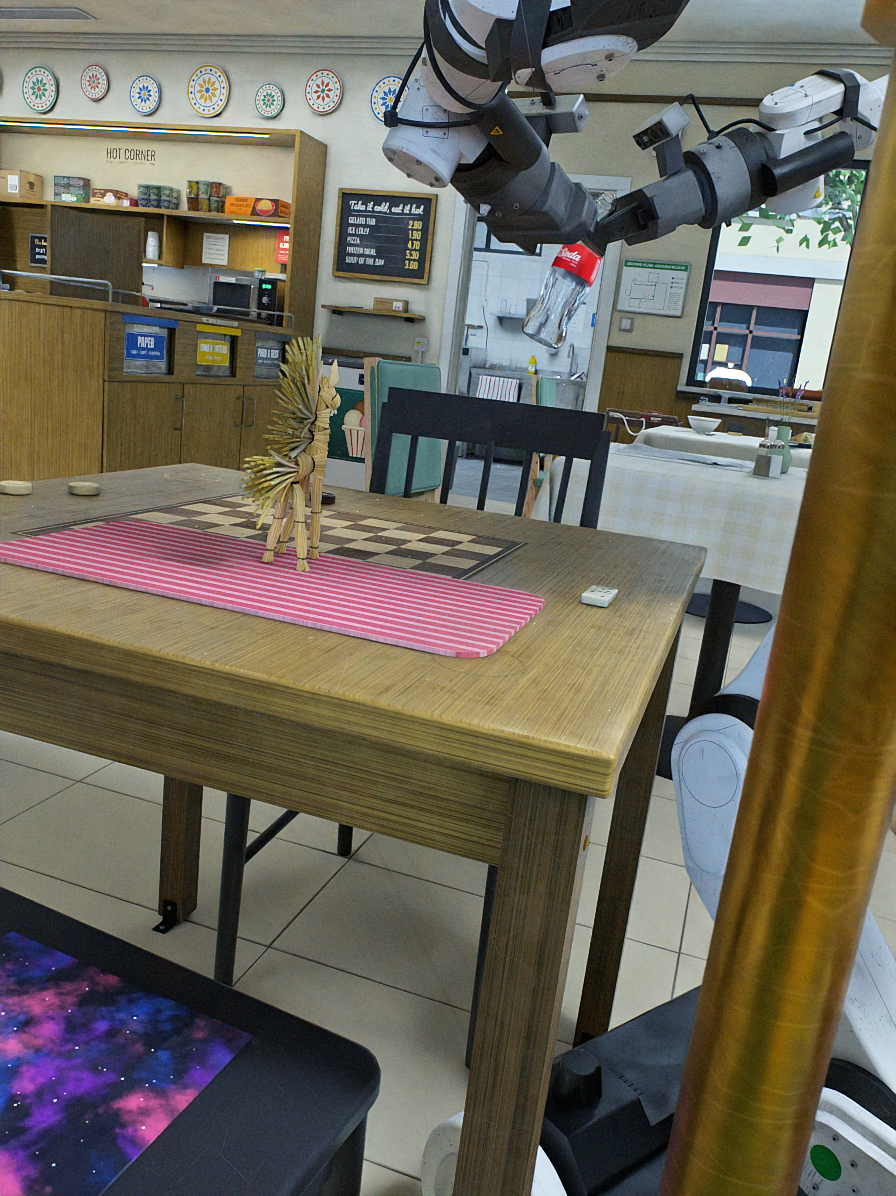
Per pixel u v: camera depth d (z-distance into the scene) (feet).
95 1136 1.854
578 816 1.708
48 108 23.158
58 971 2.308
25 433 12.204
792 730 0.452
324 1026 4.389
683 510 6.565
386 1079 4.111
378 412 7.802
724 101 18.479
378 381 7.750
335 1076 2.091
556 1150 3.055
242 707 1.842
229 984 4.555
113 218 14.681
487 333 32.067
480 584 2.715
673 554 3.660
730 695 3.063
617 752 1.653
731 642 12.068
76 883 5.274
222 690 1.848
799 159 3.321
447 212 20.671
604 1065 3.448
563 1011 4.691
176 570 2.470
